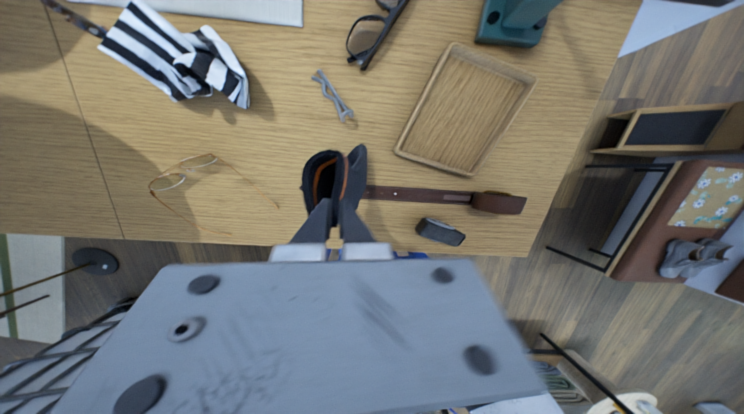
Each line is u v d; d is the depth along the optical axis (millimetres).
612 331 1837
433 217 384
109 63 281
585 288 1641
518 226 398
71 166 327
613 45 297
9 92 289
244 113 310
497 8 265
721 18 1032
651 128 1040
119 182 339
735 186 888
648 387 2175
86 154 321
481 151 336
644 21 410
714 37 1061
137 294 1489
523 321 1746
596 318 1769
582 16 284
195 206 358
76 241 1323
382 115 318
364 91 306
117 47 226
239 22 271
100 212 355
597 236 1469
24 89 288
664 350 1963
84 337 1117
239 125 315
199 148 325
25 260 1351
